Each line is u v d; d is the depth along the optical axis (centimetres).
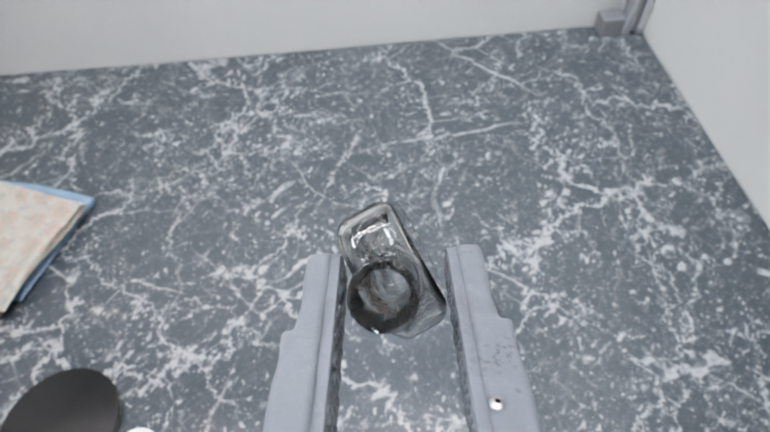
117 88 72.9
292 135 65.9
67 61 74.7
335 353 14.3
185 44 74.0
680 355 46.9
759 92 54.1
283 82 72.3
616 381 45.7
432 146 63.7
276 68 74.2
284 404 12.5
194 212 59.1
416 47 75.8
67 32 71.3
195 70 74.7
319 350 13.9
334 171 61.9
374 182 60.6
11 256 54.9
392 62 73.9
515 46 74.9
